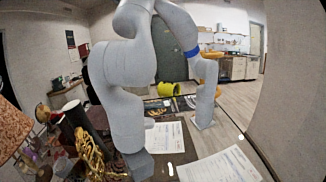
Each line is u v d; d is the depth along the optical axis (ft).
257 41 9.474
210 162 1.078
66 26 4.902
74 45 6.161
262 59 9.625
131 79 0.410
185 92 8.566
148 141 1.582
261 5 6.286
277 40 1.538
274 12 1.215
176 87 7.394
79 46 6.570
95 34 8.276
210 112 1.539
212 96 1.417
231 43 9.029
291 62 1.251
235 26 8.146
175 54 9.619
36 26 2.360
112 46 0.374
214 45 9.211
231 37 8.736
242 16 7.505
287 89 1.527
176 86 7.404
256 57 7.474
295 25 0.736
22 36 1.636
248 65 7.936
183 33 0.957
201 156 3.410
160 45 9.211
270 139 2.124
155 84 10.874
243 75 8.616
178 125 1.828
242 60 7.945
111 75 0.397
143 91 8.922
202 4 7.372
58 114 2.285
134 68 0.381
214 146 3.670
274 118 2.055
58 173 0.779
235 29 8.298
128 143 0.571
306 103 0.865
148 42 0.393
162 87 7.223
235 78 8.750
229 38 8.801
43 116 1.569
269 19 1.518
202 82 4.428
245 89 7.465
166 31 8.639
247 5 6.745
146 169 0.626
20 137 0.413
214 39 8.938
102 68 0.379
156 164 1.247
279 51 1.589
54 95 3.801
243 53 9.367
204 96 1.421
